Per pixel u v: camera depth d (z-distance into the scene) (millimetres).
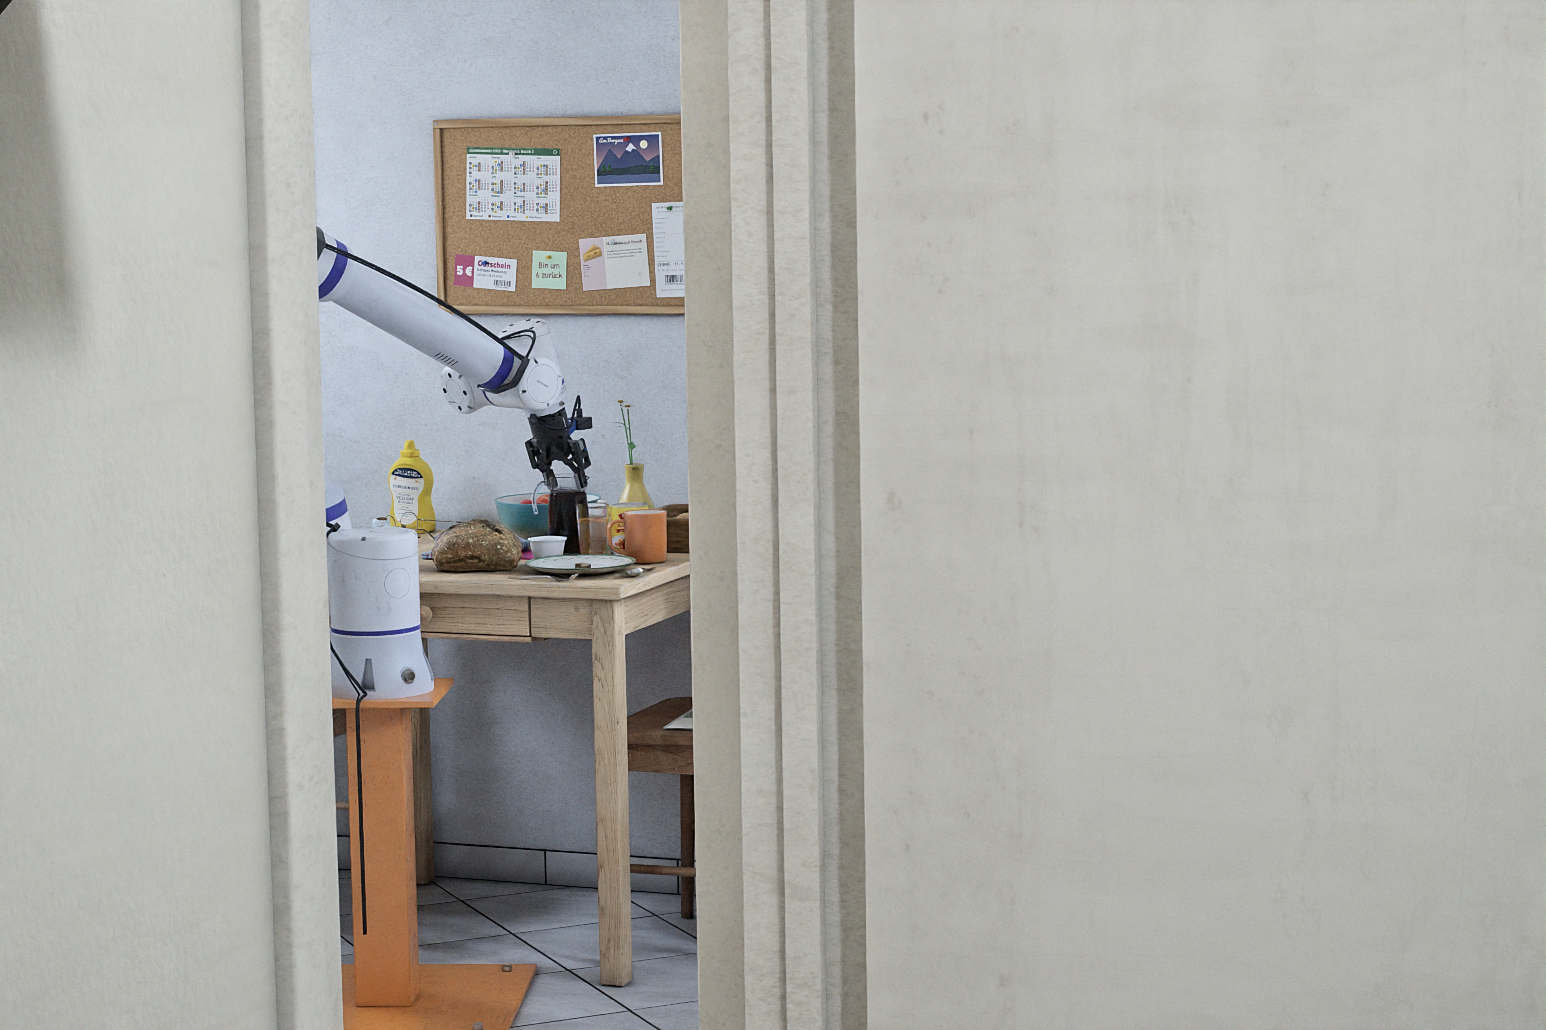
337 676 5371
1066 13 2084
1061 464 2122
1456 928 2053
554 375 5626
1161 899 2130
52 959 1230
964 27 2113
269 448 1372
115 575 1267
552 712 6370
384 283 5409
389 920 5444
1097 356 2103
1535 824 2026
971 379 2140
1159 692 2114
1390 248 2019
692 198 2359
